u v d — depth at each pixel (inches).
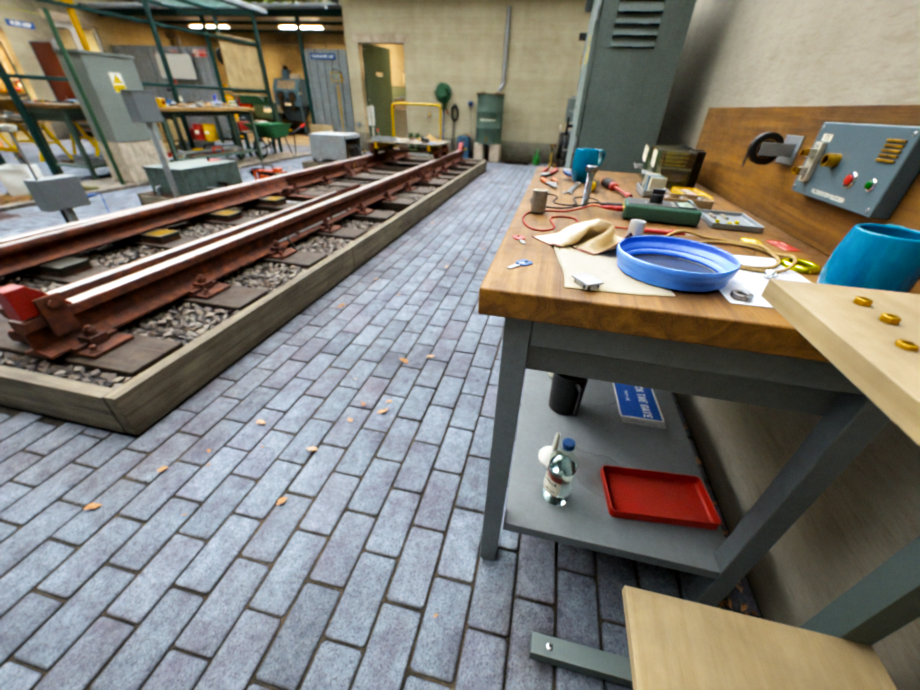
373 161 227.88
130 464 47.45
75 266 80.11
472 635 33.46
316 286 87.19
